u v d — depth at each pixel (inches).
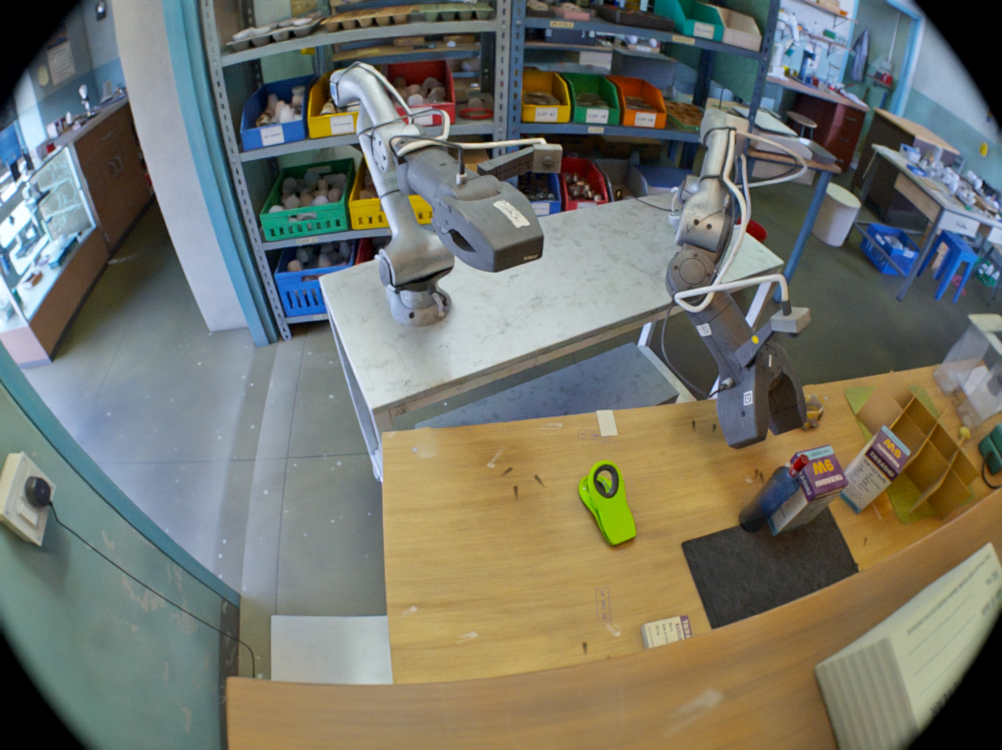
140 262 94.19
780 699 5.16
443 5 50.28
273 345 75.92
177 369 71.87
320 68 102.91
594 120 56.96
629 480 25.62
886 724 3.57
